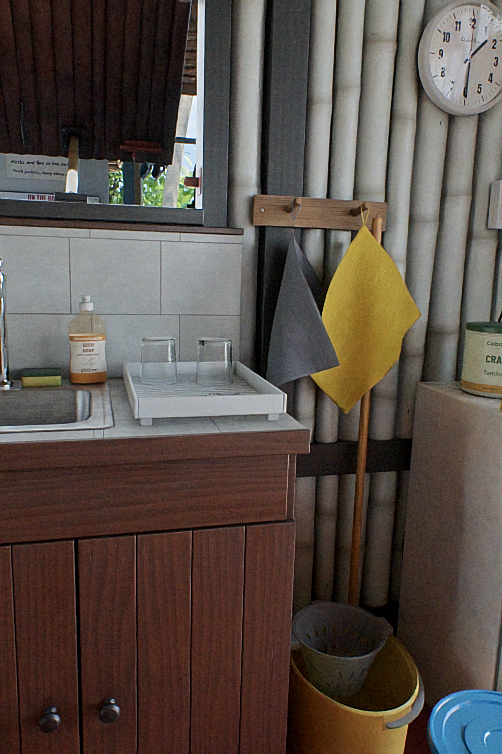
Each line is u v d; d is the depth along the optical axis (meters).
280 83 1.377
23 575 0.933
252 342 1.492
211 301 1.416
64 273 1.320
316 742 1.271
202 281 1.401
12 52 1.473
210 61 1.329
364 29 1.443
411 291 1.580
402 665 1.378
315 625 1.495
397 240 1.530
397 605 1.733
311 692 1.259
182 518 0.985
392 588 1.752
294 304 1.329
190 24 2.978
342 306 1.454
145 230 1.344
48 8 1.401
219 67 1.337
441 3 1.450
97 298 1.348
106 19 1.446
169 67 1.569
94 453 0.908
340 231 1.487
